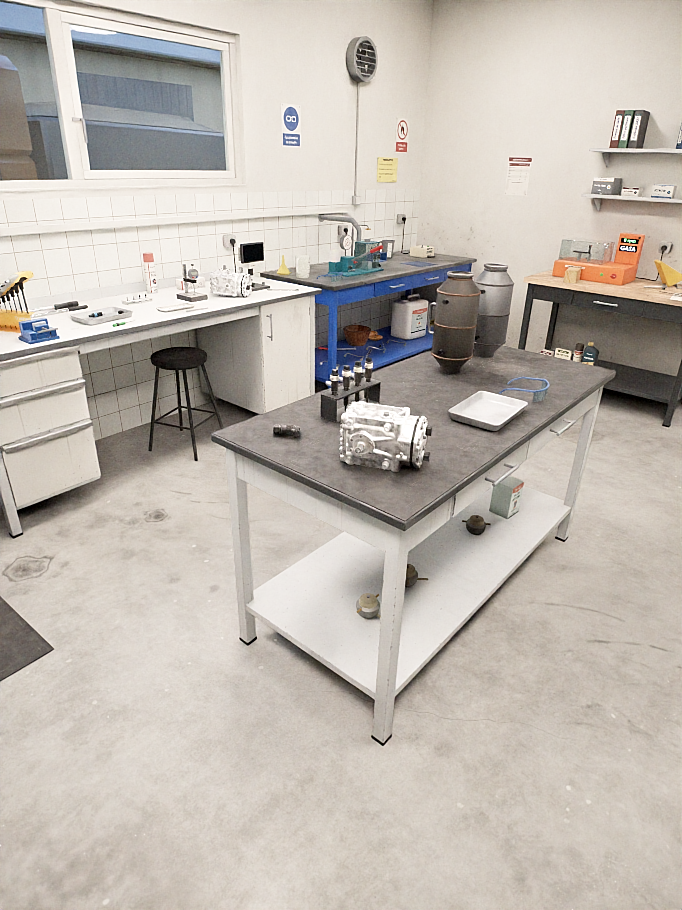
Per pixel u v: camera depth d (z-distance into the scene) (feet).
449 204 17.783
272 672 6.823
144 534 9.276
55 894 4.660
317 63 13.681
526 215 16.377
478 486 5.764
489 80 15.796
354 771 5.720
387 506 4.763
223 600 7.927
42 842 5.024
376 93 15.489
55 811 5.275
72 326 9.379
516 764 5.820
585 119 14.600
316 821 5.267
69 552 8.801
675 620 7.749
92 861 4.900
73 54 9.860
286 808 5.369
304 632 6.522
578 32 14.050
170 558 8.734
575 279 13.907
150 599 7.906
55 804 5.334
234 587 8.175
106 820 5.219
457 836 5.170
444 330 7.506
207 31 11.521
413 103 16.761
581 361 16.001
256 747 5.933
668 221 14.167
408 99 16.541
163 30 10.917
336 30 13.799
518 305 17.420
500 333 8.253
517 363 8.329
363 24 14.381
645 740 6.087
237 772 5.680
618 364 15.842
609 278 14.024
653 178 14.069
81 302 10.960
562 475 11.383
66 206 10.393
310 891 4.743
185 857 4.956
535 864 4.964
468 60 15.977
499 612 7.833
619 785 5.629
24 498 9.018
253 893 4.719
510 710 6.409
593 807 5.427
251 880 4.807
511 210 16.607
